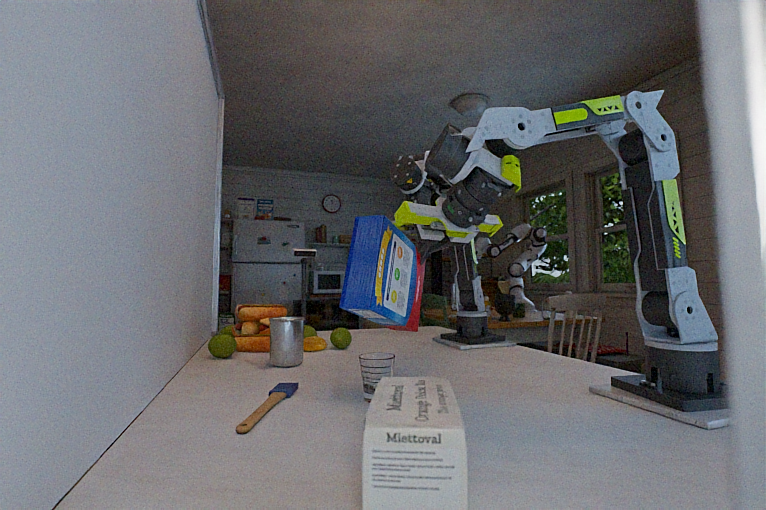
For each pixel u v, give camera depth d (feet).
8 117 0.806
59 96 1.011
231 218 15.436
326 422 1.665
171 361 2.407
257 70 8.644
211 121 4.044
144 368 1.835
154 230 1.973
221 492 1.100
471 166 1.623
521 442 1.441
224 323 7.279
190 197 2.957
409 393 1.040
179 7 2.390
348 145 13.470
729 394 0.175
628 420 1.651
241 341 3.356
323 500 1.061
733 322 0.172
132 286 1.645
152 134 1.894
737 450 0.169
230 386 2.248
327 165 15.756
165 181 2.176
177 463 1.278
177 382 2.336
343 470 1.234
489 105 10.444
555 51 7.963
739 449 0.168
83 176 1.166
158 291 2.073
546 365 2.772
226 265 15.249
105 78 1.307
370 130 12.149
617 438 1.463
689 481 1.134
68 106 1.061
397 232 2.280
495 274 15.014
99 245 1.296
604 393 1.995
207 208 3.905
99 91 1.262
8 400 0.823
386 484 0.788
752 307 0.165
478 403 1.915
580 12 6.783
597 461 1.277
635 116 1.817
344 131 12.216
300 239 13.863
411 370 2.650
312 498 1.071
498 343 3.585
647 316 1.944
